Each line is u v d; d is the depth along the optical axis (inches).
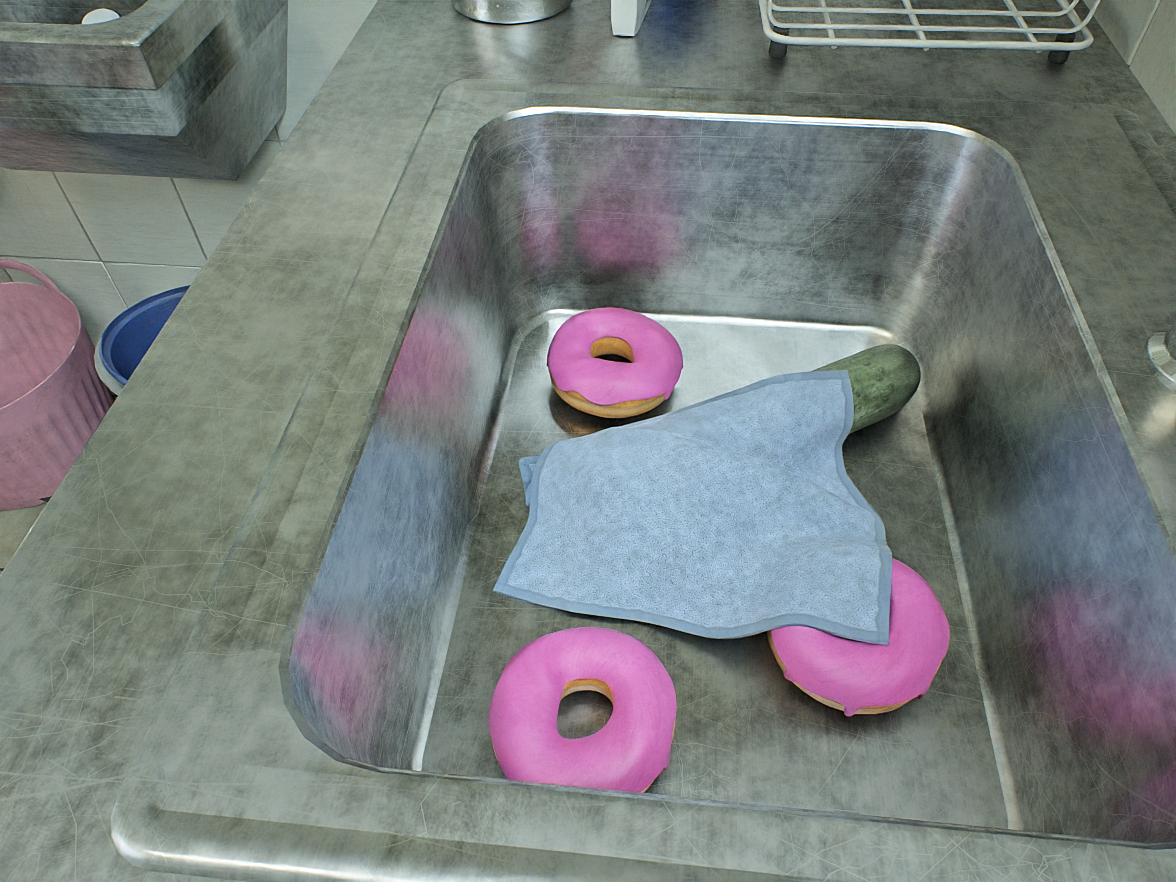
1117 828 13.94
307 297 18.06
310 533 13.90
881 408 23.36
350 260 18.91
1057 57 24.76
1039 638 17.40
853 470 23.42
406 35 26.53
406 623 17.76
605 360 24.43
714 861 10.57
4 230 58.19
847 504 21.62
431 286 18.86
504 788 11.18
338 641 14.39
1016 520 18.94
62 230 57.70
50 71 33.59
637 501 20.62
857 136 22.92
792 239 25.33
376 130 22.67
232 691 12.10
